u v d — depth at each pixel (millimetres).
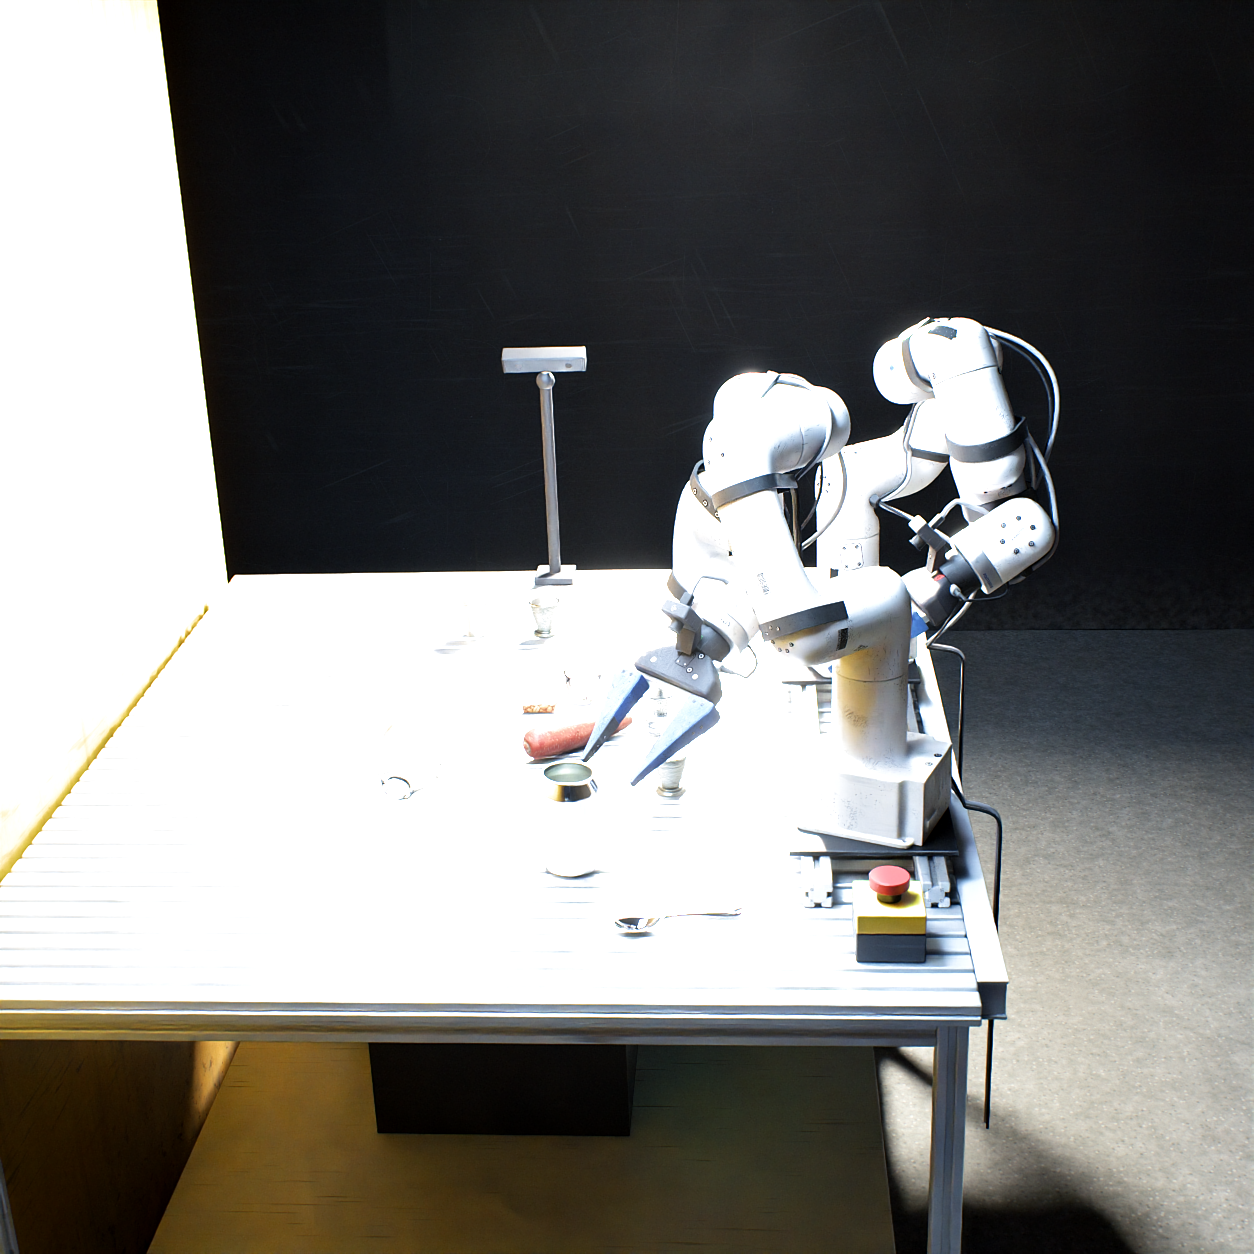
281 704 2427
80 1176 2366
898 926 1764
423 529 4823
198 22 4393
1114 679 4475
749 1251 2301
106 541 2471
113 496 2498
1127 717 4268
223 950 1856
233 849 2048
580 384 4644
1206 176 4333
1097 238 4406
